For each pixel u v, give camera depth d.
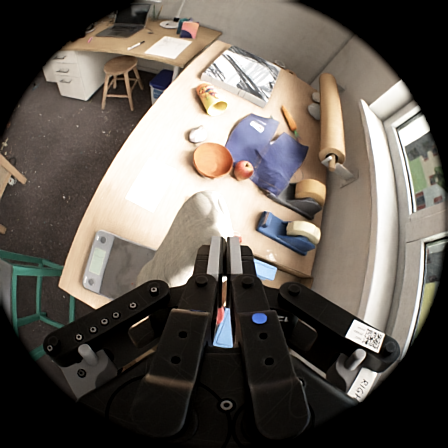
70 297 1.036
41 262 1.010
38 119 1.313
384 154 0.528
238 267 0.092
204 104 0.680
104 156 1.444
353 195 0.607
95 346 0.052
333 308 0.063
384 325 0.362
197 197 0.249
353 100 0.718
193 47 1.011
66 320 1.083
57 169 1.306
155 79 1.390
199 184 0.639
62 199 1.278
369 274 0.392
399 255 0.422
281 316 0.073
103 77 1.469
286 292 0.074
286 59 1.242
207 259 0.106
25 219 1.136
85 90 1.335
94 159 1.416
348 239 0.565
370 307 0.356
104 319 0.059
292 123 0.786
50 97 1.391
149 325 0.081
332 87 0.714
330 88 0.711
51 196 1.252
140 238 0.557
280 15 0.859
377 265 0.388
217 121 0.716
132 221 0.561
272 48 1.188
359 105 0.610
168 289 0.077
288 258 0.661
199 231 0.153
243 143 0.696
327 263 0.623
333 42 0.891
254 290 0.077
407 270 0.358
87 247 0.507
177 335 0.052
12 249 1.039
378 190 0.454
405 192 0.455
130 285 0.491
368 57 0.586
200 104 0.718
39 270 0.632
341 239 0.599
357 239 0.525
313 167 0.790
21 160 1.197
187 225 0.188
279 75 0.919
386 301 0.378
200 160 0.642
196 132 0.630
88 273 0.469
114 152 1.474
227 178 0.669
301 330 0.077
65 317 1.087
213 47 0.854
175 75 1.069
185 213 0.226
